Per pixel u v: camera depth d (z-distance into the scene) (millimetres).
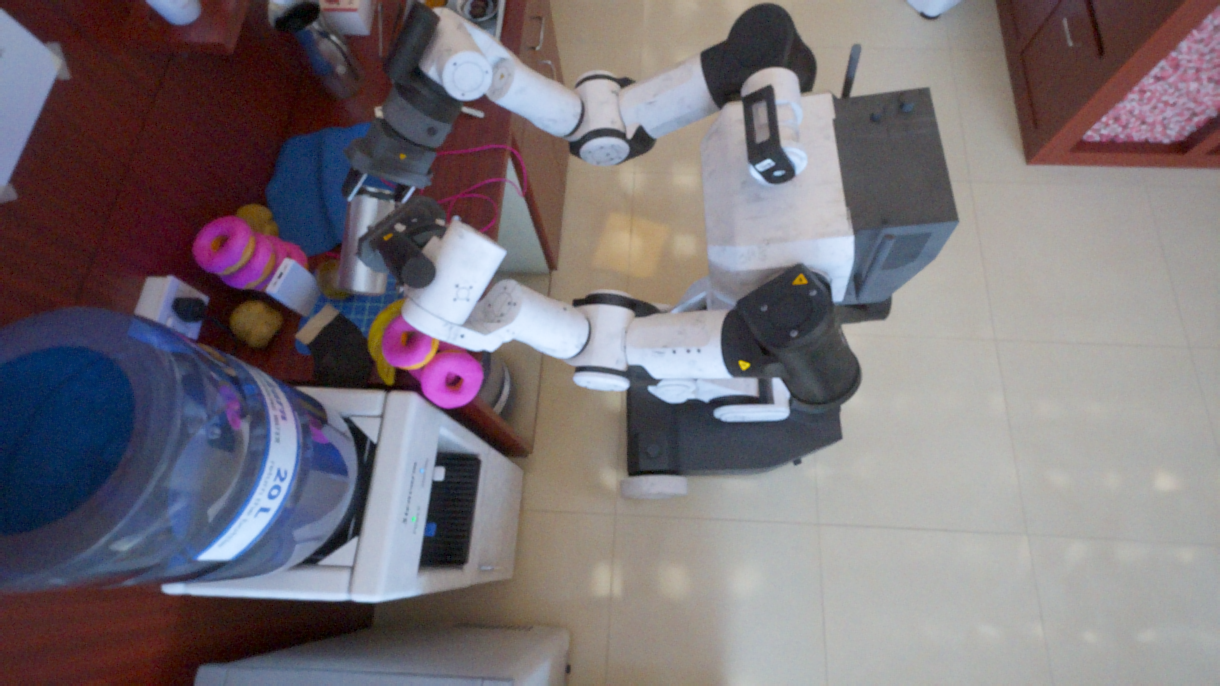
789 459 1775
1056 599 1798
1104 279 2138
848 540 1859
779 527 1874
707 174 833
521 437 1708
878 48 2497
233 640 1200
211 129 1089
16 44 764
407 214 785
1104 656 1748
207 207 1085
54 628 842
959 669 1740
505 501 1656
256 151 1209
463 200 1236
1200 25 1770
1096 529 1862
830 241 741
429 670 1041
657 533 1873
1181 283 2129
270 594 911
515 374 1948
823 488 1911
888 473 1924
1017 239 2195
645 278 2163
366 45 1375
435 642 1355
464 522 1326
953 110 2387
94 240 875
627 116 959
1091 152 2217
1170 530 1859
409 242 653
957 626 1777
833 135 786
